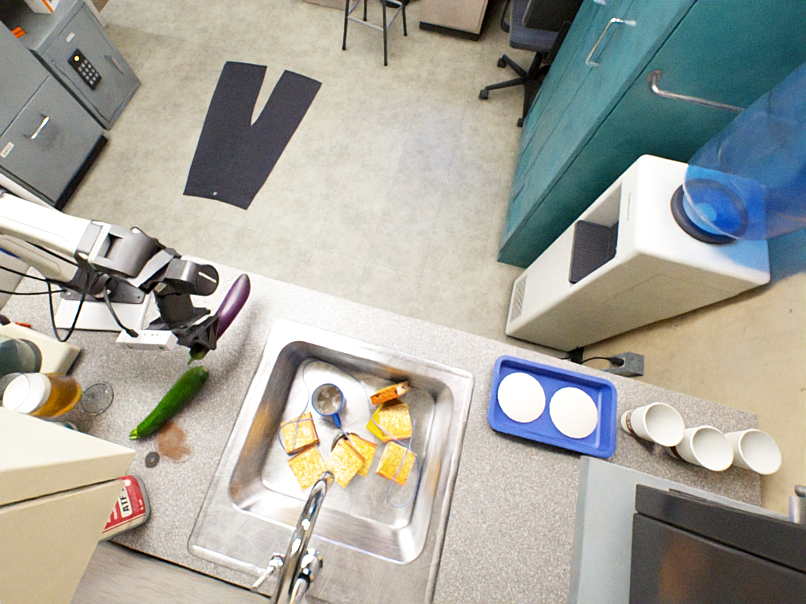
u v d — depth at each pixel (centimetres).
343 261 191.4
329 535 74.1
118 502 65.7
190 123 219.1
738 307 95.8
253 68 234.1
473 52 243.6
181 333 63.3
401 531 85.8
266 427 87.9
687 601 31.9
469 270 191.2
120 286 86.2
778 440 77.9
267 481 90.6
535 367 80.9
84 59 189.8
